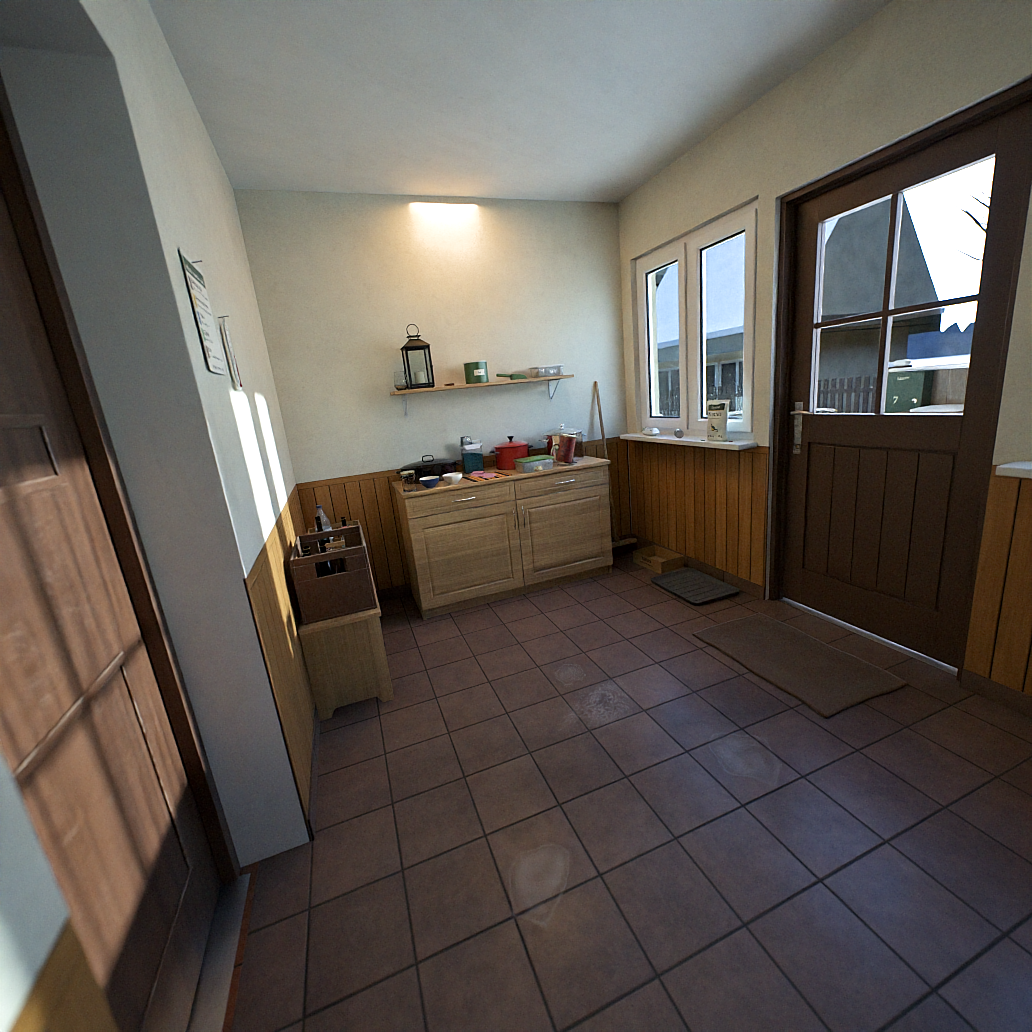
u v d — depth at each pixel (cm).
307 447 290.2
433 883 130.6
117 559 111.4
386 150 231.6
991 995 96.6
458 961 111.9
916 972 101.5
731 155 239.2
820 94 195.2
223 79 172.3
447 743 183.2
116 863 90.0
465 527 284.3
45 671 80.7
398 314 294.0
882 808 138.8
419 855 139.1
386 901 127.1
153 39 136.0
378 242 282.6
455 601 291.0
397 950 115.4
